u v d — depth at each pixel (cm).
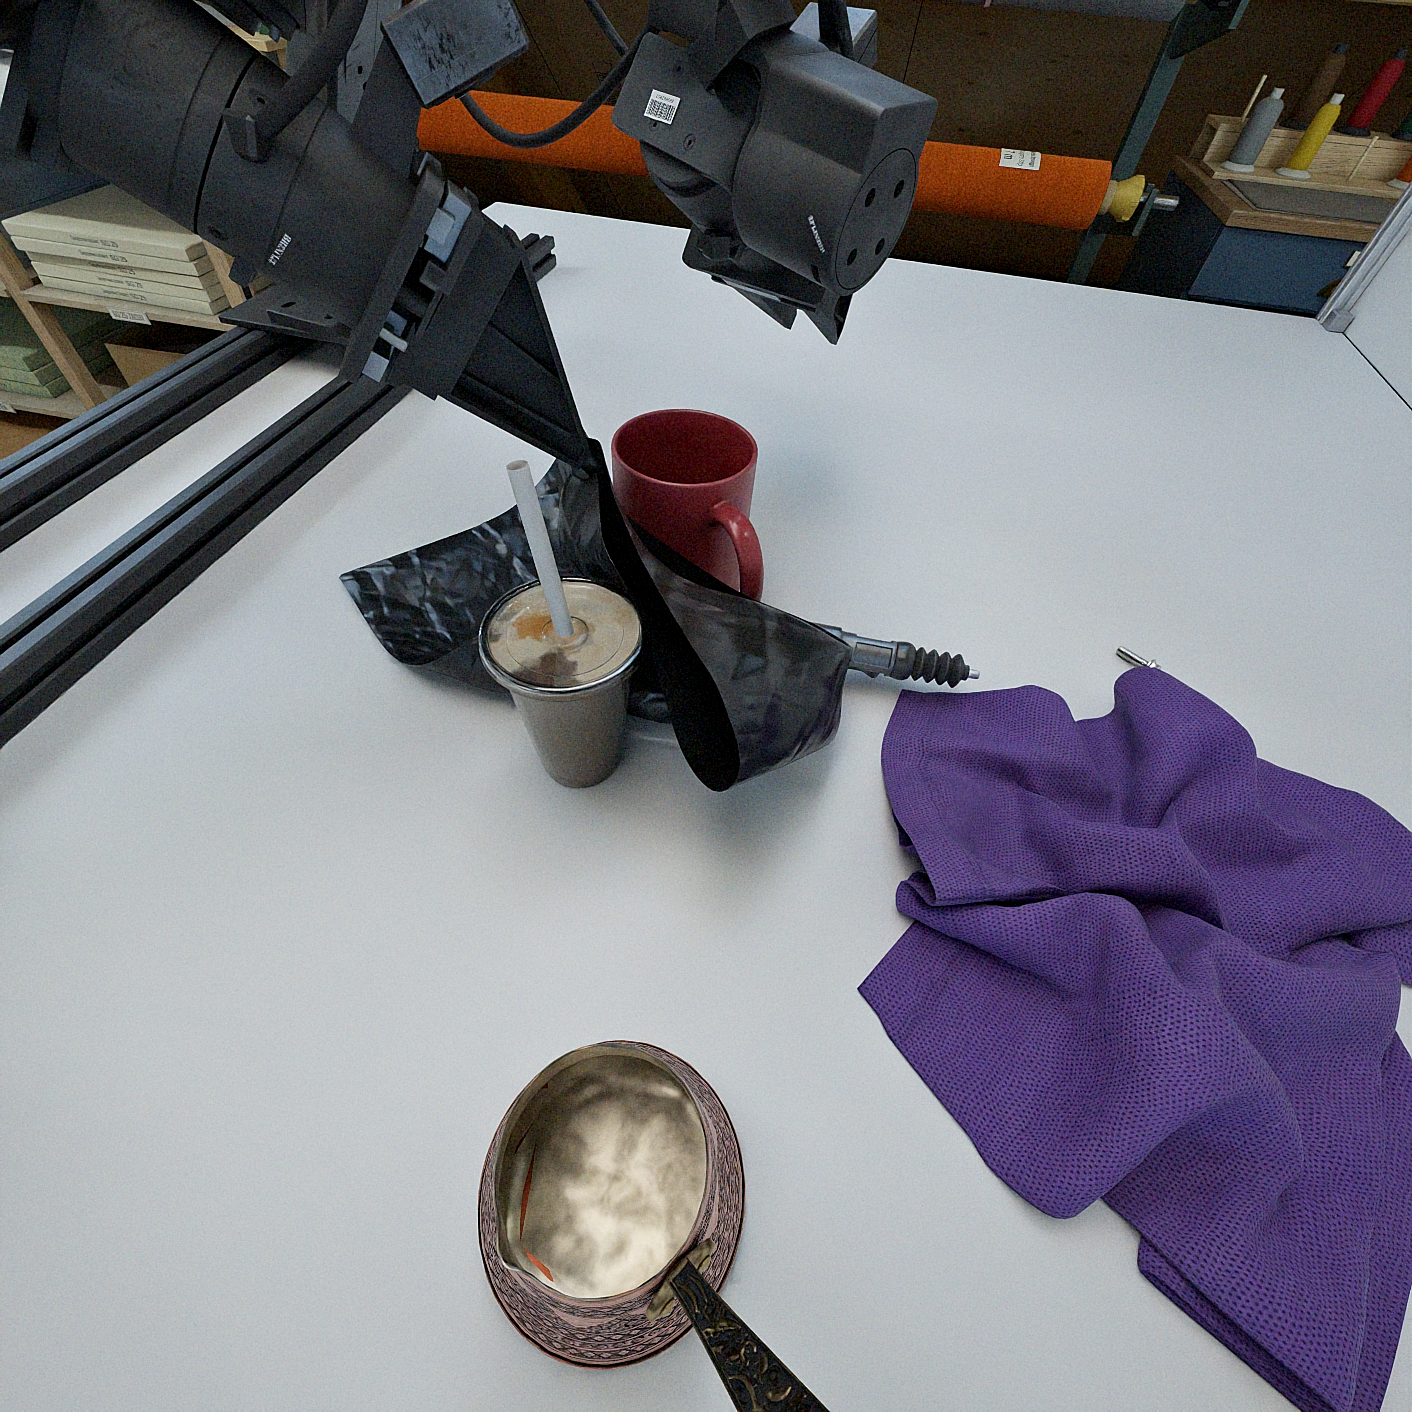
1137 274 166.3
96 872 30.0
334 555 44.6
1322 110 136.1
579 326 69.5
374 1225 22.7
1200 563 48.8
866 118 25.8
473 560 44.3
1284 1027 25.7
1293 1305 21.1
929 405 62.3
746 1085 25.9
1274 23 170.3
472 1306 21.6
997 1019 27.7
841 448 56.6
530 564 44.6
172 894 29.6
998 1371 21.2
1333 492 56.0
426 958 28.4
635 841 32.3
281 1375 20.4
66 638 35.7
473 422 56.3
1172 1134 24.4
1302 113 143.2
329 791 33.3
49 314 181.5
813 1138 24.9
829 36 34.9
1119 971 25.6
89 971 27.4
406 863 31.0
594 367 63.8
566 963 28.5
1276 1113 23.2
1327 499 55.2
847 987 28.5
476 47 22.1
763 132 28.6
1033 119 220.4
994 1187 24.3
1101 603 45.4
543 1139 24.4
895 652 37.2
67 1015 26.3
